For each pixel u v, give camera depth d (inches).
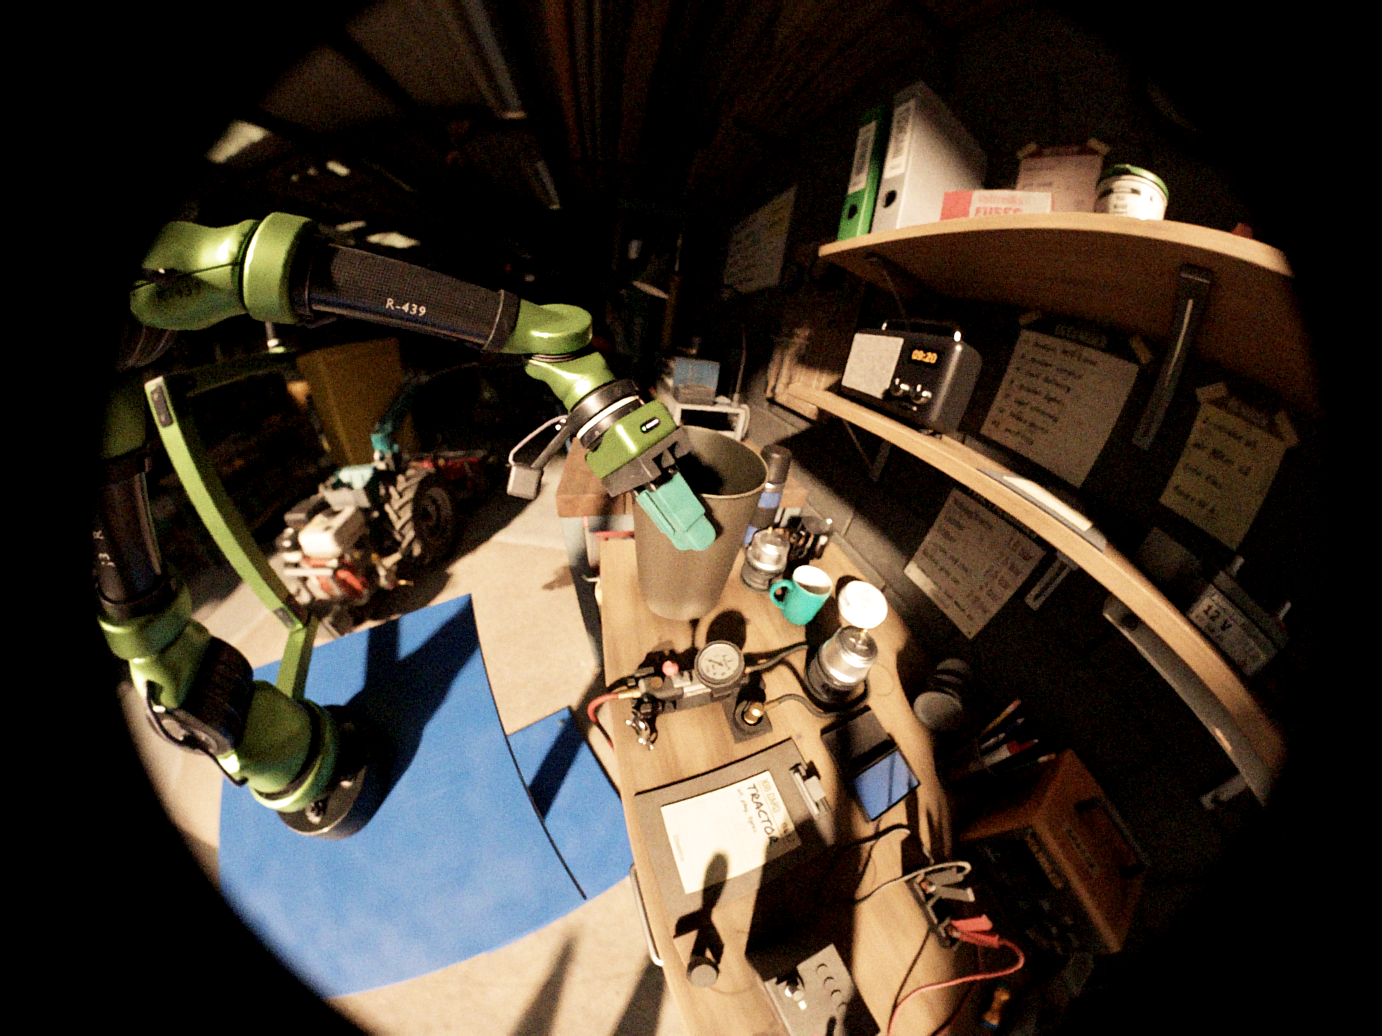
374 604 34.66
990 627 15.65
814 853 8.46
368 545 35.76
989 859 5.78
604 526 29.24
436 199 72.64
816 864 8.07
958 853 7.33
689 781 11.19
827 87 14.27
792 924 5.72
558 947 10.35
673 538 10.74
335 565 26.15
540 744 30.23
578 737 32.64
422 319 4.35
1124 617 4.63
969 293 13.50
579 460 32.35
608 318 76.37
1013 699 13.01
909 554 22.97
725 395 61.41
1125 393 6.95
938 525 20.03
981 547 16.59
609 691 14.67
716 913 6.15
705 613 20.42
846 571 27.79
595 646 39.87
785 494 34.33
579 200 109.66
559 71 17.33
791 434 39.52
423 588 45.28
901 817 9.68
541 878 5.79
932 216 10.73
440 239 82.59
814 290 29.80
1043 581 12.10
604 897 16.66
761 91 17.00
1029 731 11.30
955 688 13.80
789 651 18.66
